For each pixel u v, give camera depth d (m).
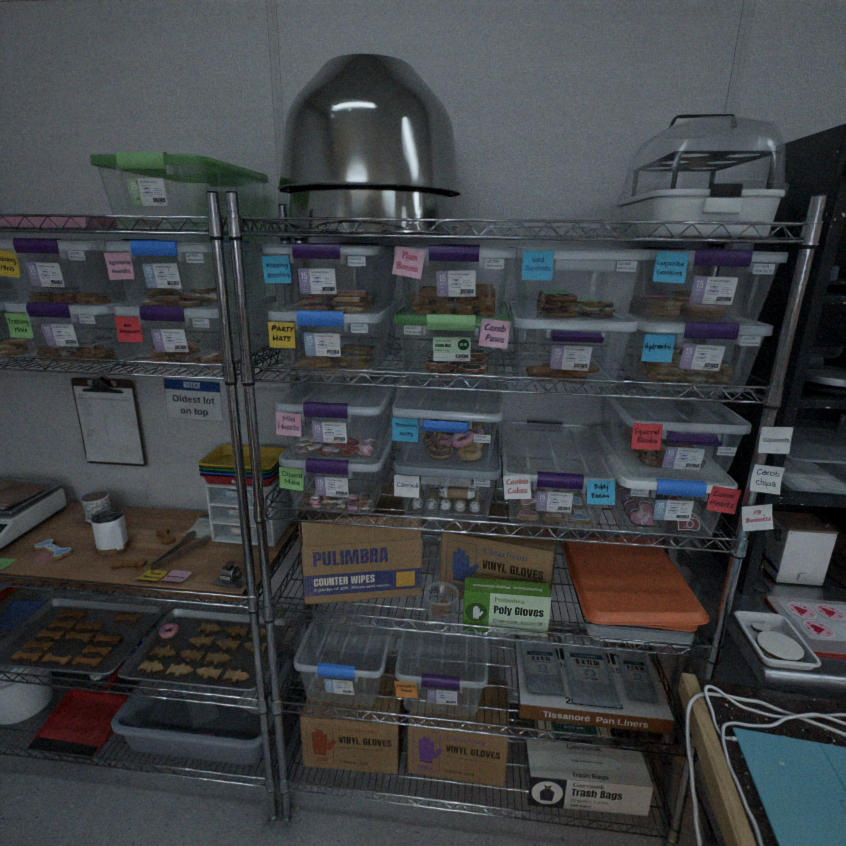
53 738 1.841
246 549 1.424
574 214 1.515
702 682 1.197
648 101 1.411
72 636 1.850
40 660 1.758
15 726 2.061
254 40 1.473
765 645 1.225
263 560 1.428
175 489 1.951
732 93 1.382
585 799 1.622
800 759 1.012
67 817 1.742
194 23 1.477
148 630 2.071
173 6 1.470
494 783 1.700
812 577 1.472
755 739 1.051
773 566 1.442
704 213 1.096
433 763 1.712
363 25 1.432
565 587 1.890
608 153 1.458
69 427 1.921
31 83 1.575
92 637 1.861
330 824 1.732
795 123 1.388
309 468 1.343
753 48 1.350
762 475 1.200
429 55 1.436
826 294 1.238
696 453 1.239
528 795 1.641
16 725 2.065
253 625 1.500
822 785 0.964
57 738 1.841
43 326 1.328
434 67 1.443
